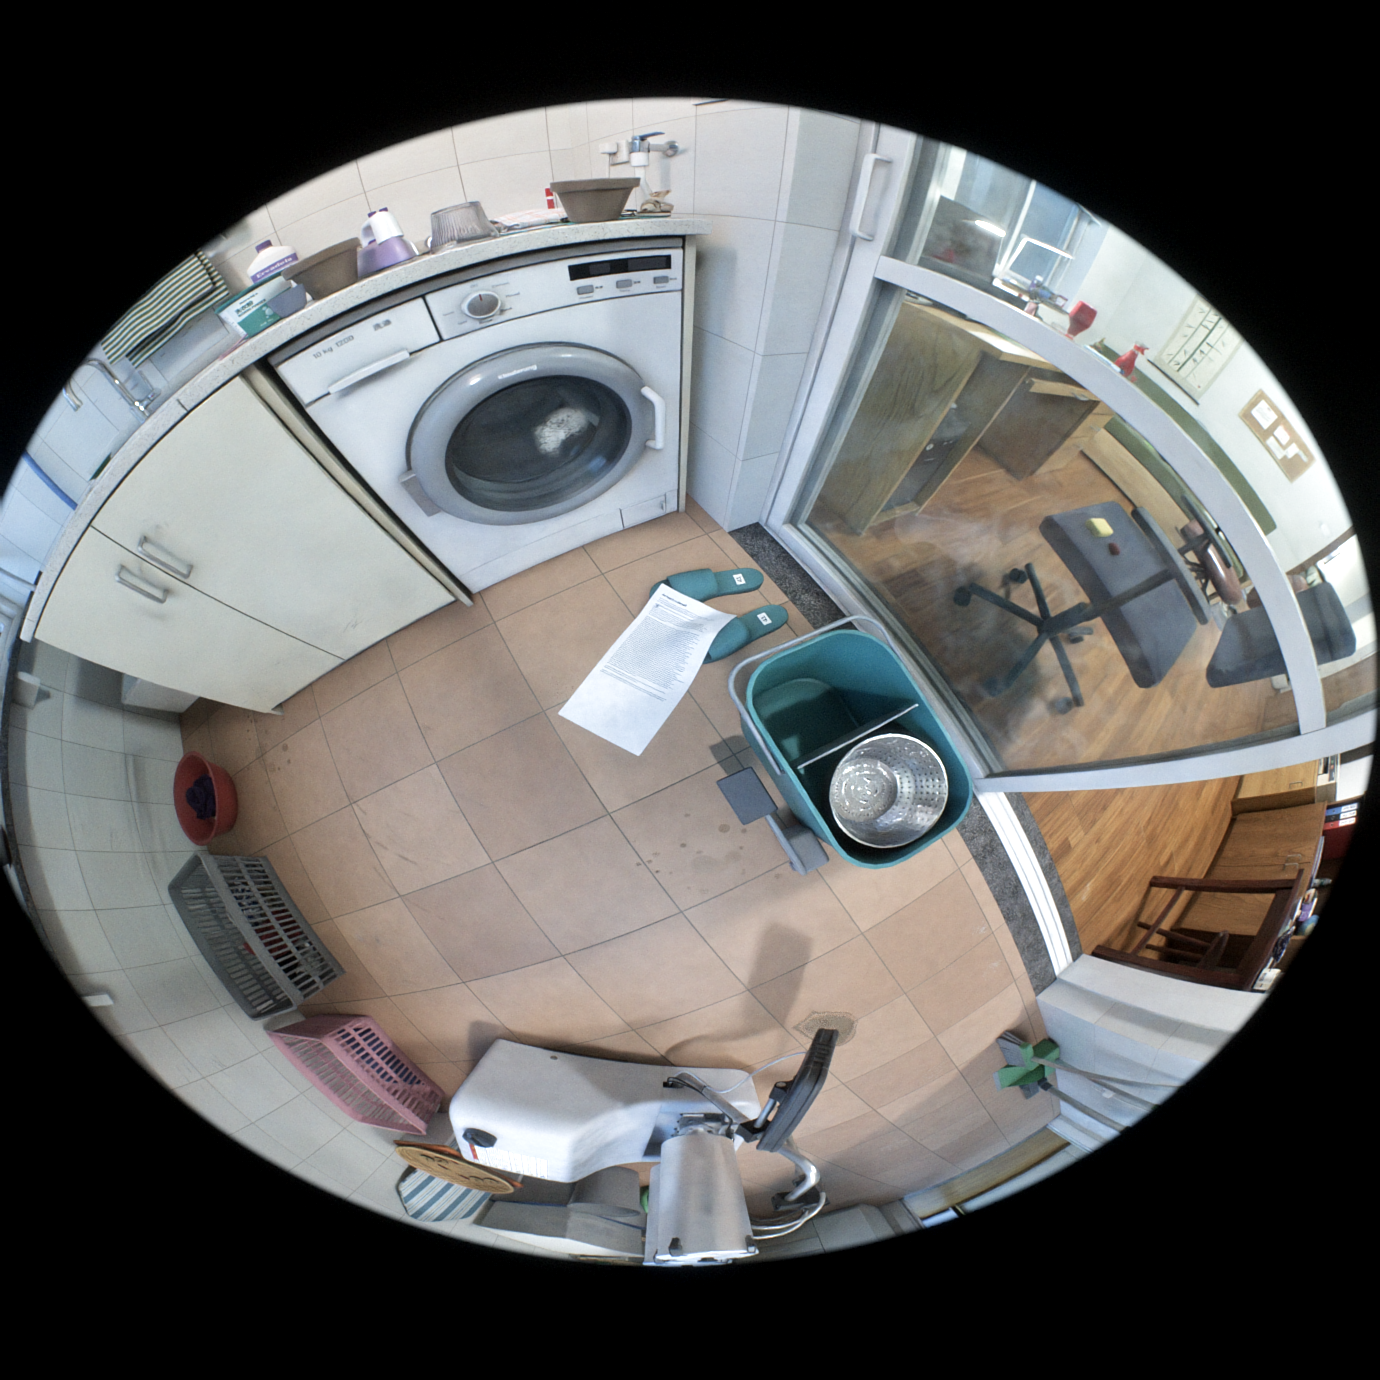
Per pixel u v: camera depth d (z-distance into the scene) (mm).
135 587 269
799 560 1037
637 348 501
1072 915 718
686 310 439
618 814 854
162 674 455
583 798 864
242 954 553
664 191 171
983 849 810
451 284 247
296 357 226
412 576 757
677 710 923
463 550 821
